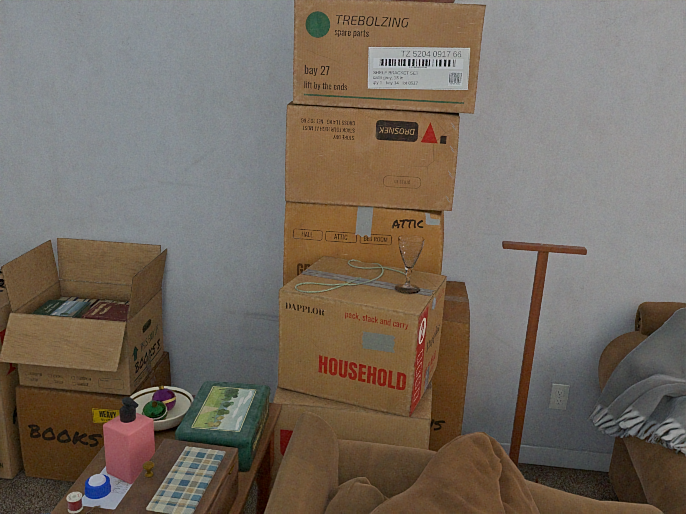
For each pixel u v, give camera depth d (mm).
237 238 2730
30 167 2740
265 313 2818
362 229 2171
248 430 1527
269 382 2916
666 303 2484
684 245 2532
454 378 2322
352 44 1986
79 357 2378
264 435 1663
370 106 2036
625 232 2543
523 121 2463
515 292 2665
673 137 2420
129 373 2475
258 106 2558
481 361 2772
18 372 2520
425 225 2165
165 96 2587
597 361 2713
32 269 2589
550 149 2482
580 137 2457
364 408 1887
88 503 1397
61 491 2576
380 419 1872
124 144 2664
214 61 2525
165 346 2921
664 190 2480
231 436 1502
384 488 1601
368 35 1974
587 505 1663
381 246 2182
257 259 2748
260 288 2786
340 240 2187
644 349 2218
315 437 1576
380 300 1836
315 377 1919
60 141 2691
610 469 2665
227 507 1369
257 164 2627
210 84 2553
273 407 1789
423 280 2009
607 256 2579
